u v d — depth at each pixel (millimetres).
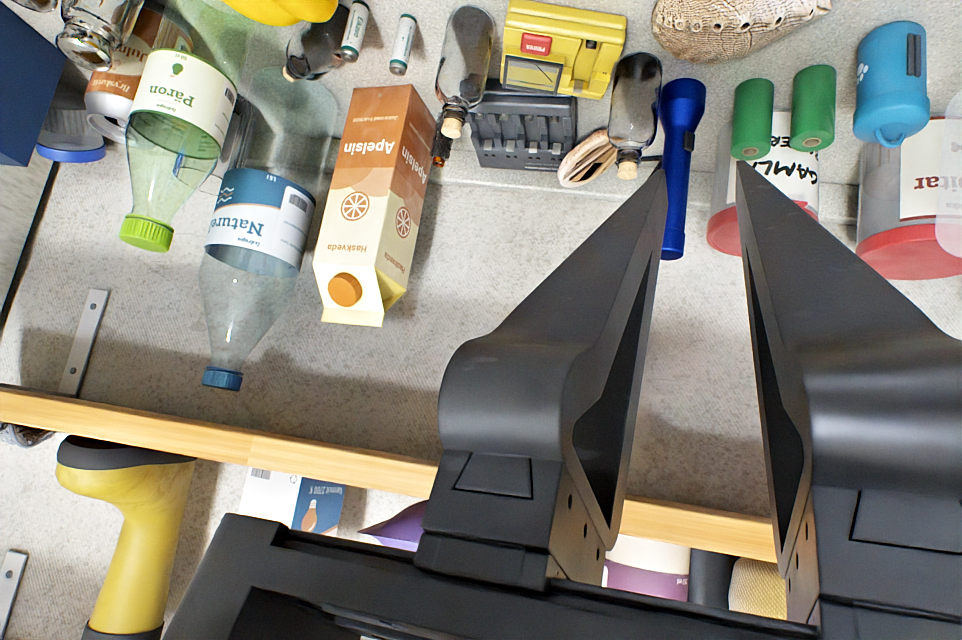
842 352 70
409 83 556
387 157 541
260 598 87
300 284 660
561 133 566
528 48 443
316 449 394
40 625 603
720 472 564
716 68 470
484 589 74
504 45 460
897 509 63
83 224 712
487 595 74
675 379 589
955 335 569
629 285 105
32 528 628
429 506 82
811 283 87
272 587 84
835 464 65
